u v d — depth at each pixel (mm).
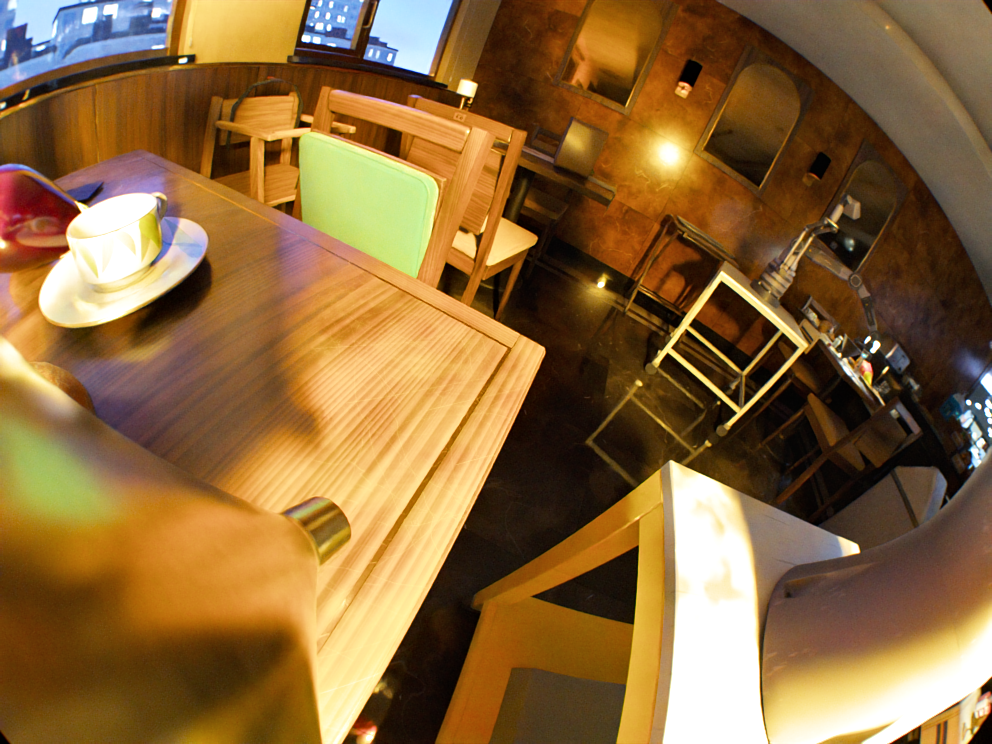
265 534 53
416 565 145
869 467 1092
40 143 253
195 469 132
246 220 306
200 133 788
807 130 1429
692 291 2477
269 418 171
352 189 528
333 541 89
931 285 1306
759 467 1571
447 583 769
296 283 260
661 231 2341
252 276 247
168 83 553
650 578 233
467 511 178
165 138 671
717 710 125
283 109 933
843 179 1447
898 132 900
